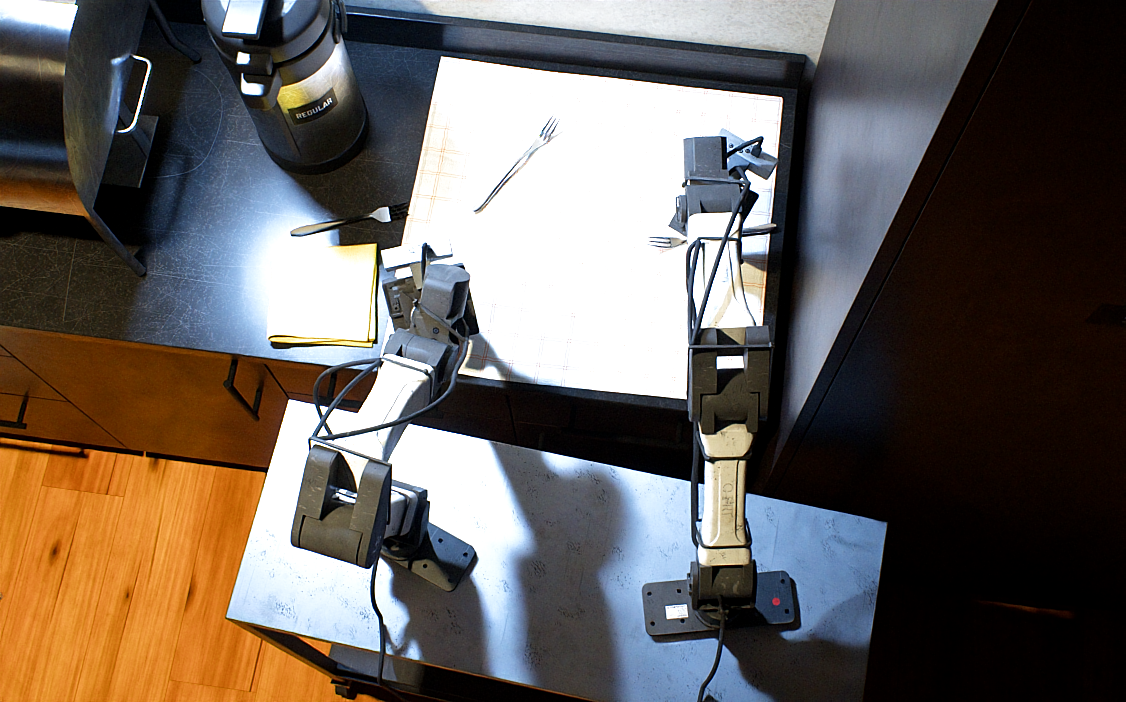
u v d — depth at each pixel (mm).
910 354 1488
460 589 1882
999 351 1444
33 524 2855
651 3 1999
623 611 1867
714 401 1616
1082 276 1242
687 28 2047
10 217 2096
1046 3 869
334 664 2510
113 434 2690
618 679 1837
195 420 2489
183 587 2804
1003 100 983
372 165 2111
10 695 2739
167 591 2802
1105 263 1211
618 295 2030
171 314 2037
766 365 1594
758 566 1883
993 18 892
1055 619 2744
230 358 2035
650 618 1853
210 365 2139
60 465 2896
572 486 1926
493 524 1911
